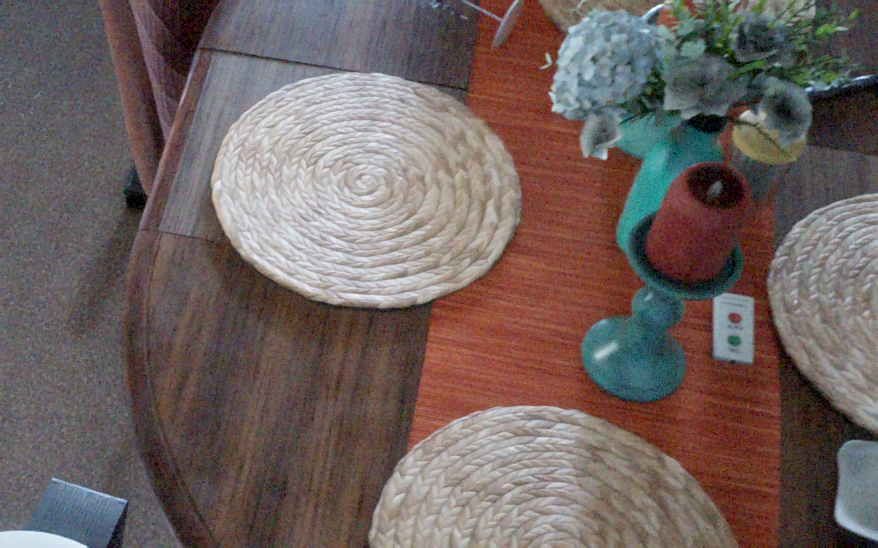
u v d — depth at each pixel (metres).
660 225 1.234
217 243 1.530
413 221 1.530
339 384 1.418
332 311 1.471
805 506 1.322
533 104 1.636
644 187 1.422
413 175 1.569
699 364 1.418
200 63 1.696
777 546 1.298
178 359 1.442
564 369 1.419
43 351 2.364
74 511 1.539
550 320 1.455
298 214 1.542
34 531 1.514
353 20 1.730
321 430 1.386
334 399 1.408
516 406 1.388
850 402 1.379
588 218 1.534
